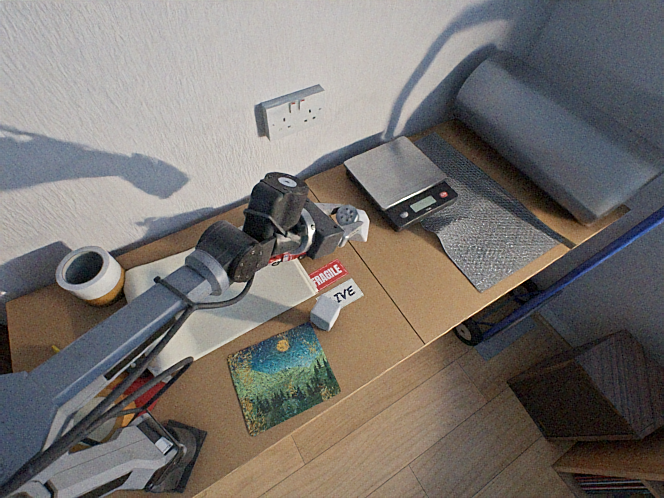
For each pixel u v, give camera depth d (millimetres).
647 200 994
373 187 871
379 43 755
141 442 451
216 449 593
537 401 1241
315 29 650
